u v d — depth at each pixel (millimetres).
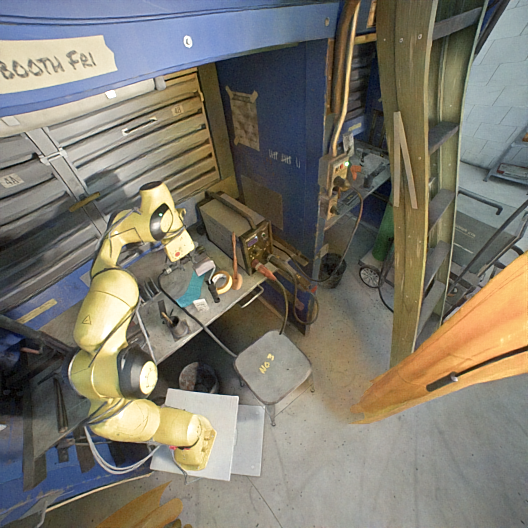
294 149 862
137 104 775
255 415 1545
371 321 1922
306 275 1262
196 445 810
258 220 1068
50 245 849
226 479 800
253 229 1027
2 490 654
